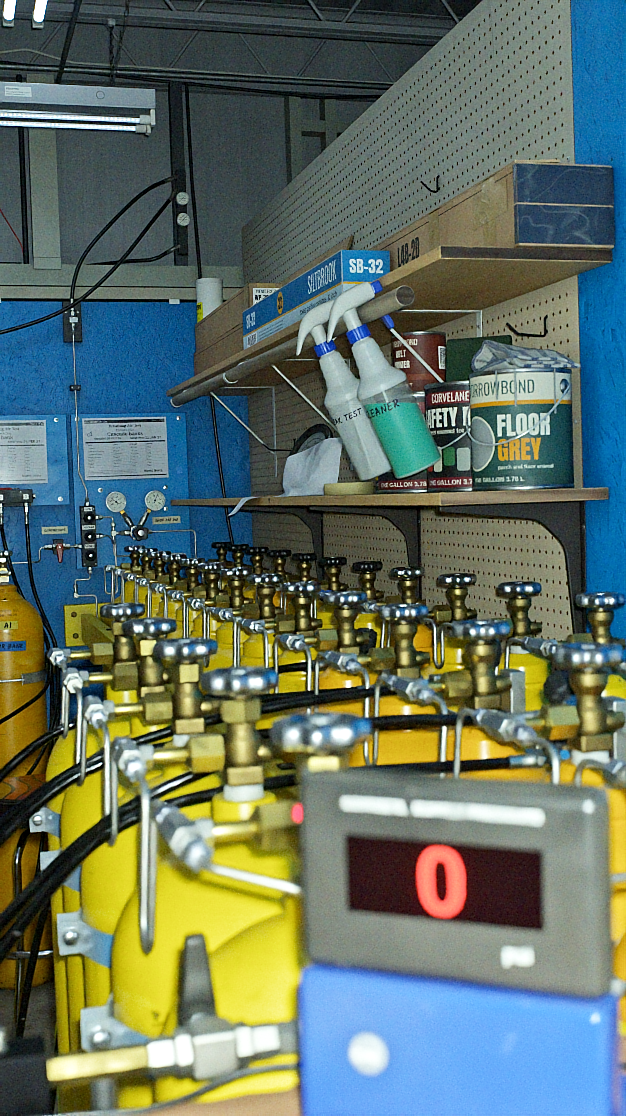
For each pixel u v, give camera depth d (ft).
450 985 1.891
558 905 1.805
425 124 8.938
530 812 1.813
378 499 7.346
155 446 14.276
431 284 7.065
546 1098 1.818
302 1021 1.976
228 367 11.262
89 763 4.734
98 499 14.134
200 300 13.842
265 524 14.043
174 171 14.283
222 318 11.756
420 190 9.090
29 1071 2.216
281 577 7.886
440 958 1.883
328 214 11.260
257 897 3.355
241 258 15.124
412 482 8.237
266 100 15.086
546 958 1.817
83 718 4.669
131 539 14.249
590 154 6.704
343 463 11.165
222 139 14.935
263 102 15.077
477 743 4.562
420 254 7.641
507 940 1.839
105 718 4.170
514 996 1.845
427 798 1.877
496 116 7.802
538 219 6.362
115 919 4.133
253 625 6.920
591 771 3.813
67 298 14.027
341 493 8.584
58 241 13.953
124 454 14.183
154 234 14.797
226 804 3.540
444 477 7.424
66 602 14.146
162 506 14.187
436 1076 1.885
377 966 1.928
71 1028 5.126
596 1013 1.789
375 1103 1.928
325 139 14.961
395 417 7.053
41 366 13.977
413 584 8.096
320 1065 1.963
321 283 8.441
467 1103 1.868
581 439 6.947
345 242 10.721
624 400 6.488
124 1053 2.294
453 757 4.620
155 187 14.747
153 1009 3.332
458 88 8.346
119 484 14.190
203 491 14.511
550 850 1.805
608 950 1.803
